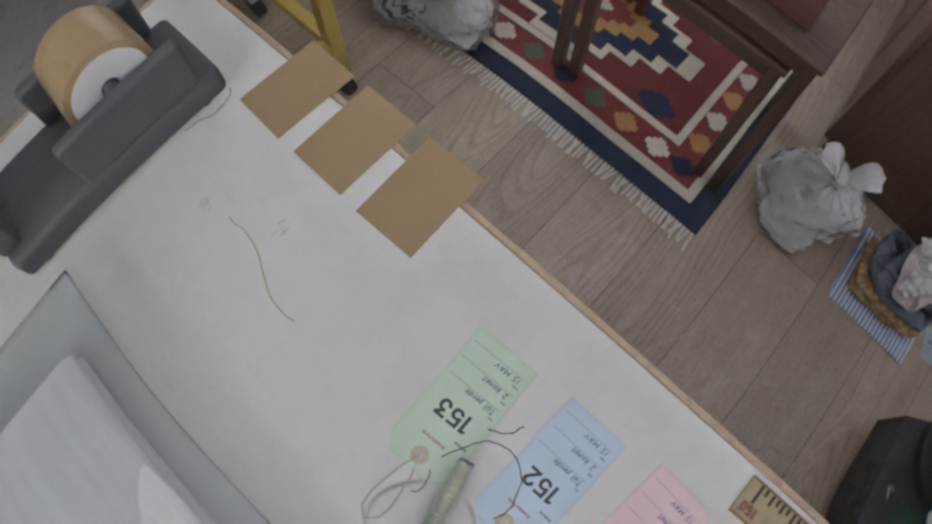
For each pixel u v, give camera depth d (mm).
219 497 339
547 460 347
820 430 1205
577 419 354
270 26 1529
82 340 368
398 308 376
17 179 373
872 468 1048
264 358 366
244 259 386
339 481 344
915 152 1159
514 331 371
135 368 363
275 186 401
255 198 399
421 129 1427
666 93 1455
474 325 373
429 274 382
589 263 1326
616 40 1510
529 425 354
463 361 365
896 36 1294
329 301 377
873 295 1242
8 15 867
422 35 1506
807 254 1331
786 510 333
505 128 1427
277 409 356
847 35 901
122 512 309
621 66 1478
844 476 1131
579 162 1401
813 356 1257
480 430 353
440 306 376
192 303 376
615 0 1546
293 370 364
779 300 1298
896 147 1196
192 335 370
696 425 353
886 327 1267
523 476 344
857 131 1262
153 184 403
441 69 1479
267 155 408
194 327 372
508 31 1509
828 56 885
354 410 357
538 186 1382
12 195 369
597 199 1372
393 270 383
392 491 342
